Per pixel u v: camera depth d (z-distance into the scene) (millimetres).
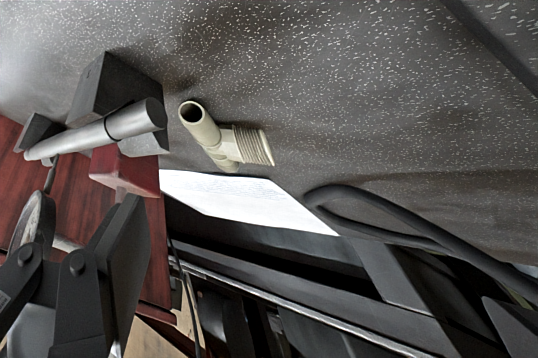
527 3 54
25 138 242
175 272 771
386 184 151
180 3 96
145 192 176
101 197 365
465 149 107
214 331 365
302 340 320
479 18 60
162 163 265
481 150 105
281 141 151
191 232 534
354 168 148
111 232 65
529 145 95
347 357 261
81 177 369
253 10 88
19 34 153
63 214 321
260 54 103
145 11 105
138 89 128
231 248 731
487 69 78
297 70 103
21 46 164
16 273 54
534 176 107
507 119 89
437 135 106
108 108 106
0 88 245
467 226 159
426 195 146
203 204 351
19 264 56
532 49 61
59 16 126
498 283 379
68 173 362
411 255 388
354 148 133
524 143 95
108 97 110
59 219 314
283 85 113
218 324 365
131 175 175
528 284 86
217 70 119
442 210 153
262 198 244
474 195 131
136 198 81
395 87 94
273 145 158
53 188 336
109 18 116
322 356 290
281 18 87
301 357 318
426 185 138
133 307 59
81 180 366
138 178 177
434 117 99
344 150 137
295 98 117
